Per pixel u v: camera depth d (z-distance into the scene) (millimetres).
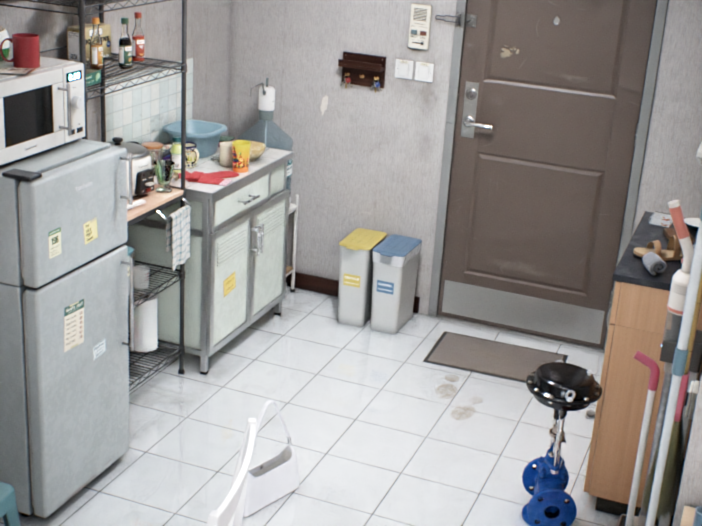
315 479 3958
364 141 5310
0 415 3486
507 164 5084
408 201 5321
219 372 4715
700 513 2428
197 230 4477
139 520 3649
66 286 3418
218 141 4933
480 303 5344
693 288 2625
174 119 5039
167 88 4930
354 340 5117
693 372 3386
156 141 4925
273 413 4402
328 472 4009
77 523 3611
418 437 4295
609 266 5052
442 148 5175
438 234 5304
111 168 3535
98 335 3645
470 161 5146
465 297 5364
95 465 3779
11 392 3438
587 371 3626
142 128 4794
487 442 4292
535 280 5206
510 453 4223
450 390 4695
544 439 4344
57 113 3460
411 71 5108
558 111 4923
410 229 5361
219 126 4975
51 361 3416
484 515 3809
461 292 5364
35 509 3555
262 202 4865
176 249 4333
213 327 4630
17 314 3333
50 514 3575
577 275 5122
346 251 5151
